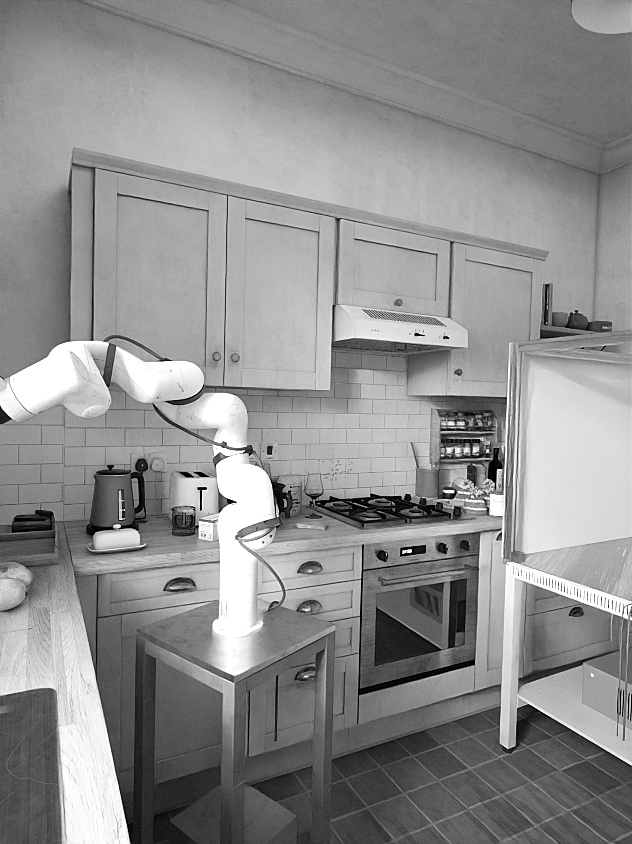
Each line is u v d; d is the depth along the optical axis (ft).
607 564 7.011
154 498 7.370
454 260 8.323
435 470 9.024
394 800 6.258
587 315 11.404
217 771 6.253
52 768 2.280
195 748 5.928
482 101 9.331
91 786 2.198
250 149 7.893
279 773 6.613
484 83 8.877
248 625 4.393
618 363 8.253
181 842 4.419
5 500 6.624
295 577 6.403
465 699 7.973
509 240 10.302
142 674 4.364
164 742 5.769
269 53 7.911
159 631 4.376
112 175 6.046
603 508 8.219
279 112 8.075
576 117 9.836
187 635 4.315
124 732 5.575
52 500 6.862
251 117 7.881
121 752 5.570
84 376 2.965
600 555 7.441
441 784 6.549
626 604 5.638
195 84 7.495
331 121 8.476
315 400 8.516
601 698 6.775
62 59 6.738
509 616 7.133
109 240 6.059
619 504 8.411
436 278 8.193
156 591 5.667
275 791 6.354
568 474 7.789
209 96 7.590
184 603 5.782
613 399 8.229
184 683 5.843
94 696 2.863
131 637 5.569
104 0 6.887
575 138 10.465
